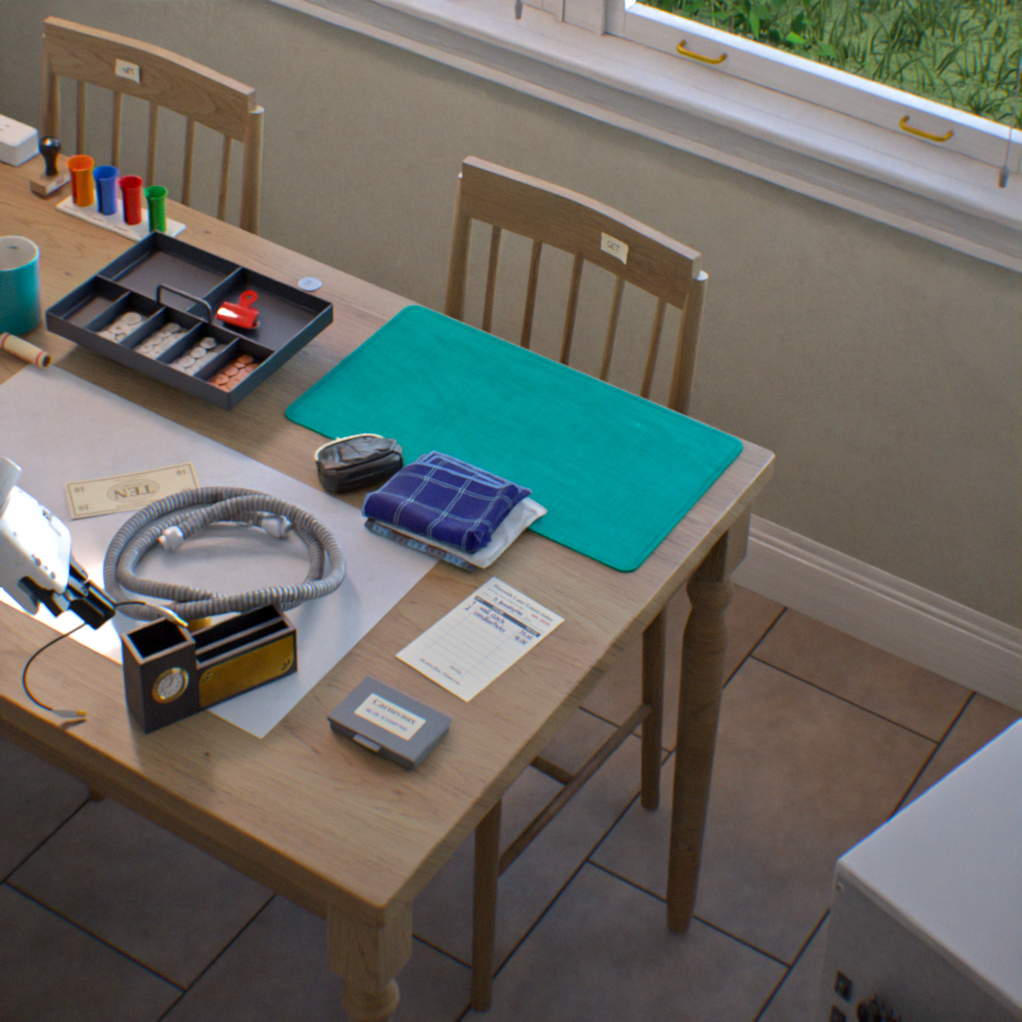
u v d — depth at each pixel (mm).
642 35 3627
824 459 3709
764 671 3747
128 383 2998
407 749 2477
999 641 3659
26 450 2882
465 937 3302
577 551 2762
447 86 3811
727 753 3601
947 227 3375
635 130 3610
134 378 3007
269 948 3276
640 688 3708
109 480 2840
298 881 2385
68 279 3178
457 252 3255
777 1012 3215
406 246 4018
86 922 3303
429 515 2754
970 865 1985
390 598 2688
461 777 2471
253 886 3364
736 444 2931
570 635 2649
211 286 3105
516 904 3352
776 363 3680
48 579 2364
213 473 2858
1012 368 3440
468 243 3254
